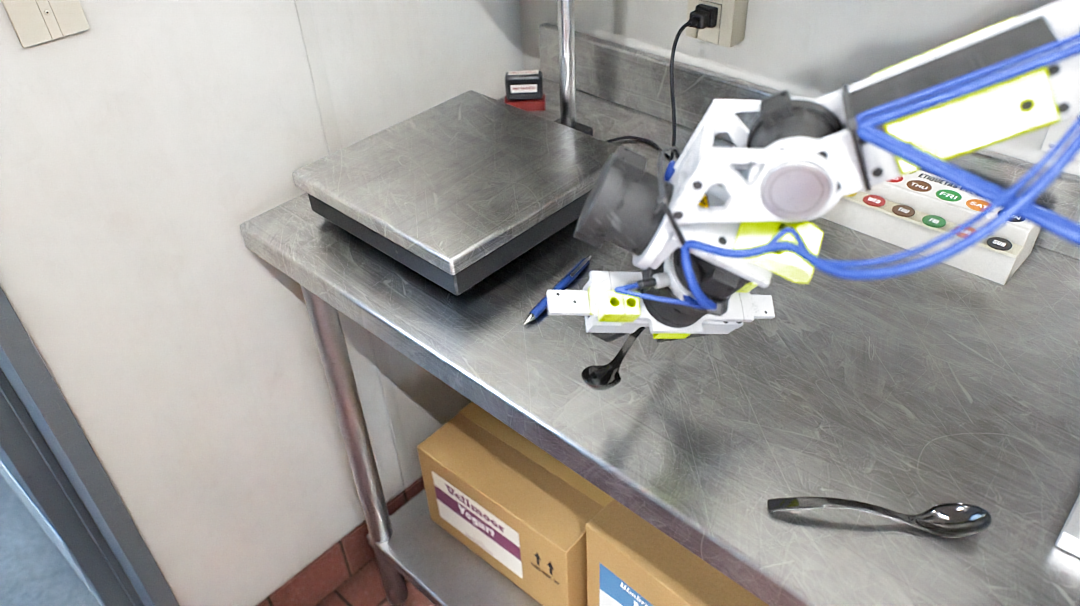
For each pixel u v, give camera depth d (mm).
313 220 1083
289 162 1178
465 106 1165
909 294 911
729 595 1100
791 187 516
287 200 1201
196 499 1303
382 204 969
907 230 970
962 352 836
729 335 871
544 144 1068
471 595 1406
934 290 915
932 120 478
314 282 1000
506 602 1393
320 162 1055
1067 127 904
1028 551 658
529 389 821
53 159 948
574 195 991
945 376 811
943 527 675
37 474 1314
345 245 1034
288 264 1030
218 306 1188
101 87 954
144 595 1358
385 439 1587
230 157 1108
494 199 967
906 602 627
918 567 650
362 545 1656
